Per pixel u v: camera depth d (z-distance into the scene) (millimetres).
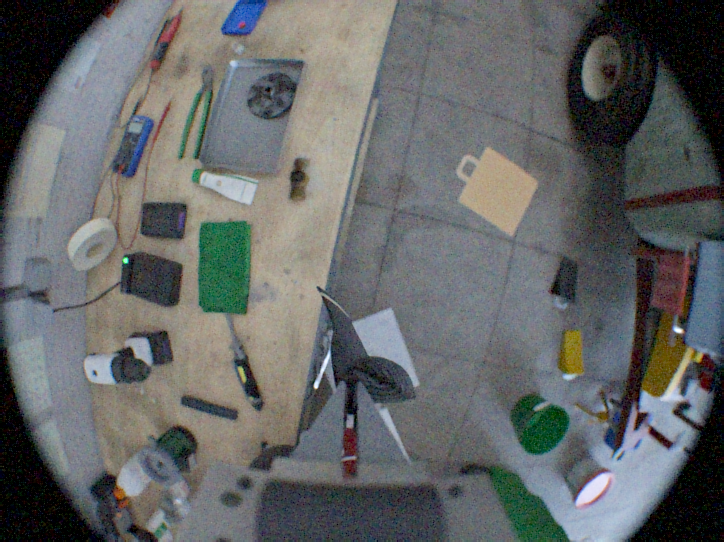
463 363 1618
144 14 555
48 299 524
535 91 1482
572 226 1542
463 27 1460
